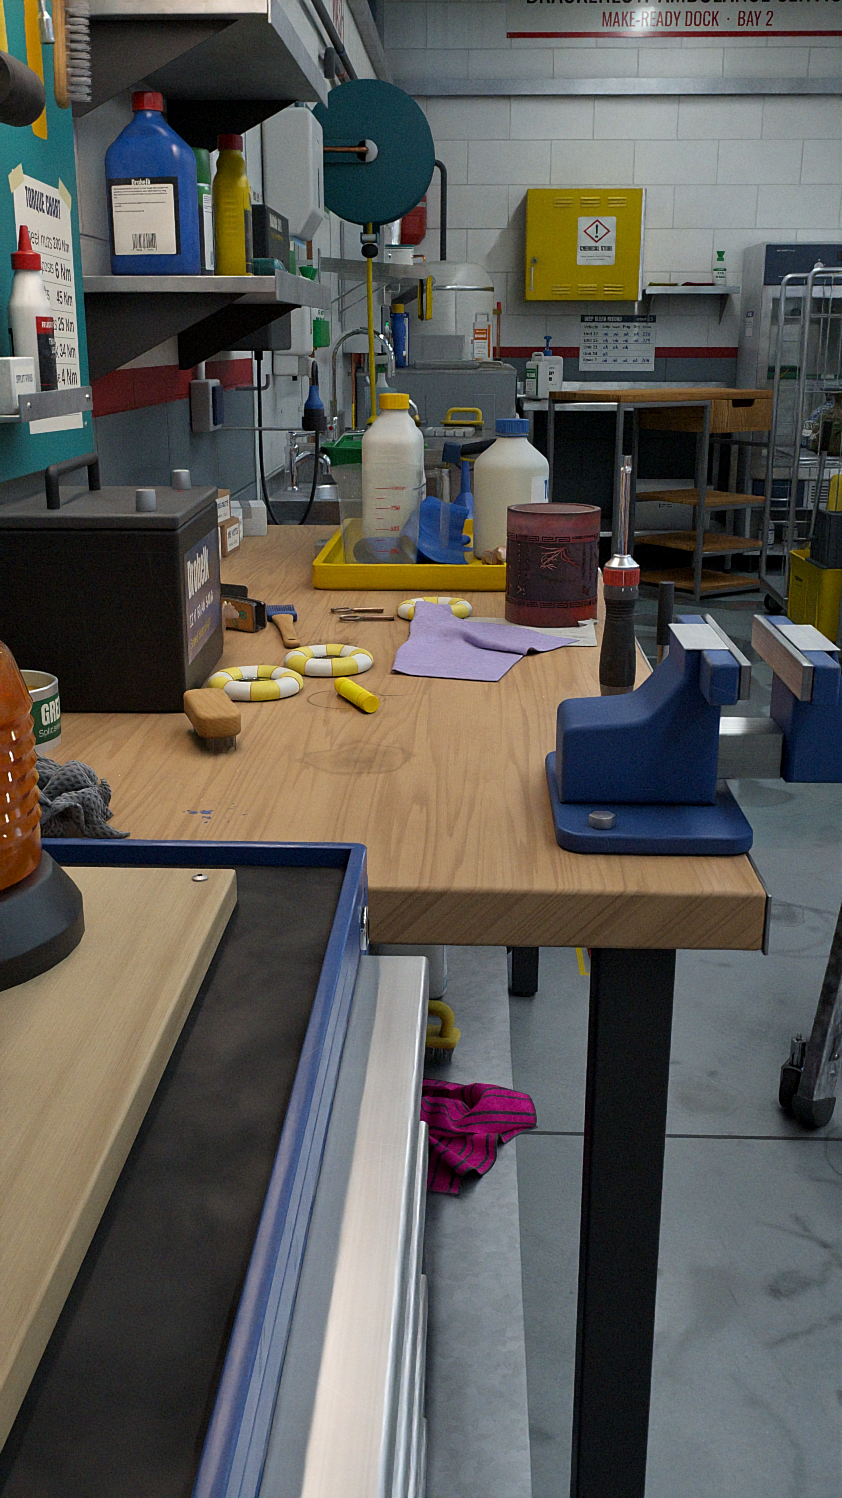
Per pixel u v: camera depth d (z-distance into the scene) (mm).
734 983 2751
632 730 946
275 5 1714
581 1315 978
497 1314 1473
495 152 7526
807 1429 1626
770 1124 2258
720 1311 1823
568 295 7437
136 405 2116
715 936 858
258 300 2162
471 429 4912
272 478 3409
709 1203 2051
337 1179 510
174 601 1220
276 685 1293
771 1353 1748
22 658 1235
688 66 7371
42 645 1232
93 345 1827
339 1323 436
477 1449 1294
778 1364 1729
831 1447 1600
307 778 1066
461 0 7322
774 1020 2602
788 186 7521
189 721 1224
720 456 7939
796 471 5762
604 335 7771
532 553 1596
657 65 7375
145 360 2170
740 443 6955
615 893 852
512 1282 1523
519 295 7731
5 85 1242
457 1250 1576
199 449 2602
